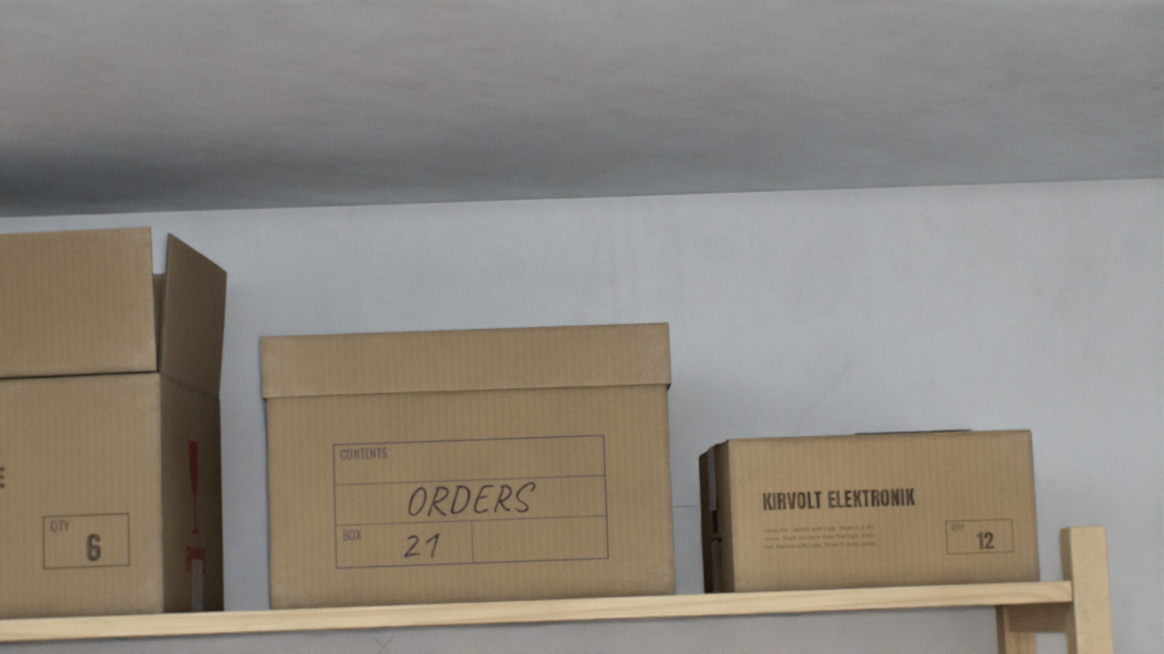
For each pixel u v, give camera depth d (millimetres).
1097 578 2208
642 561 2249
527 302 2659
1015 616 2519
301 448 2258
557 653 2612
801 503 2298
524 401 2266
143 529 2252
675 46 1982
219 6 1803
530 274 2663
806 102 2218
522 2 1824
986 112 2292
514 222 2670
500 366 2266
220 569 2503
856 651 2616
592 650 2612
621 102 2189
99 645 2607
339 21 1861
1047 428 2648
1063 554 2244
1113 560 2631
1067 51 2052
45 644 2606
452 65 2020
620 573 2248
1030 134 2407
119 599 2245
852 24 1930
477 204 2672
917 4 1874
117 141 2278
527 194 2639
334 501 2252
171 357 2312
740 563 2286
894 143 2427
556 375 2265
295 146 2332
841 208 2676
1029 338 2660
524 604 2201
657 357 2269
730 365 2653
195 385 2421
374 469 2256
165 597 2251
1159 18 1948
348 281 2659
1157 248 2675
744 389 2650
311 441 2259
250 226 2665
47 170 2405
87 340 2273
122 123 2199
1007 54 2055
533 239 2667
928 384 2653
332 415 2262
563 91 2134
